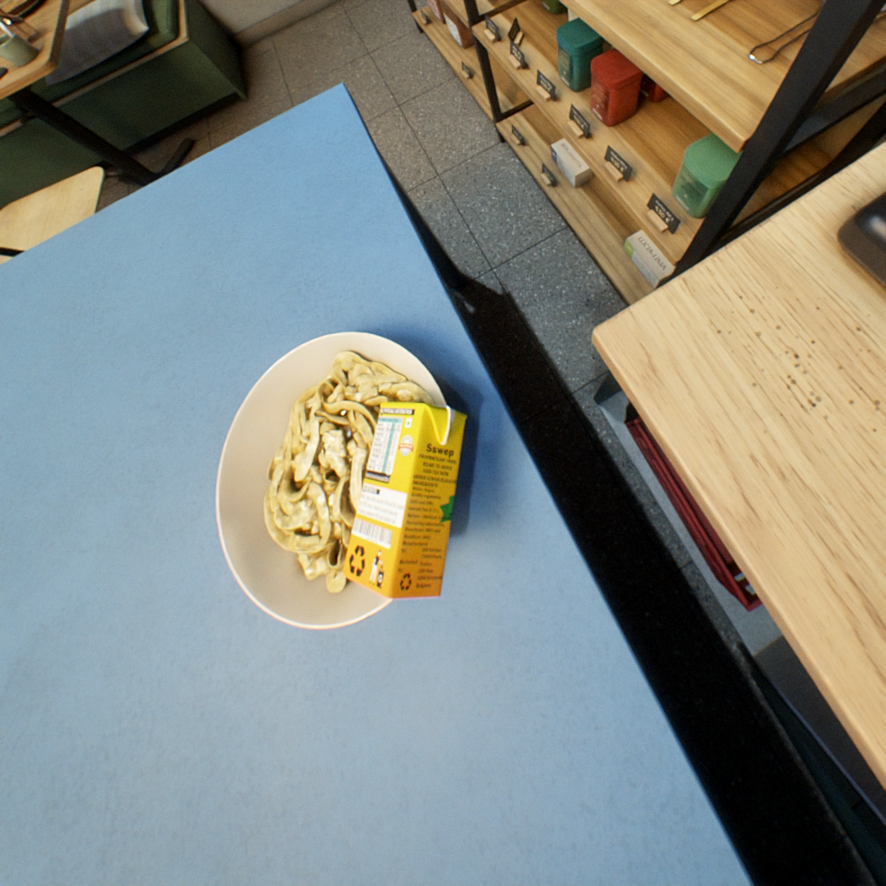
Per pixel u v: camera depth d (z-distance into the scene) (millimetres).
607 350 259
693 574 820
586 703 253
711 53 460
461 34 1571
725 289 264
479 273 1267
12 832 262
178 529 349
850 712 162
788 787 647
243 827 247
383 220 484
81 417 421
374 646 287
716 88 434
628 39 495
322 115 597
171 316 467
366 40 1983
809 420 219
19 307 516
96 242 551
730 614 701
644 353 254
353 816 243
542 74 877
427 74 1774
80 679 303
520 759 245
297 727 270
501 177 1433
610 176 773
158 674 297
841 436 212
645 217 718
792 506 201
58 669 308
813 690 542
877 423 212
